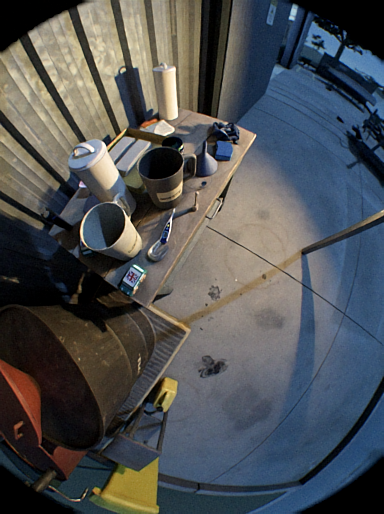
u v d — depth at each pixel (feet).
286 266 4.673
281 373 4.041
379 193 5.430
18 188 1.314
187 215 1.954
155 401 3.354
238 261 4.711
